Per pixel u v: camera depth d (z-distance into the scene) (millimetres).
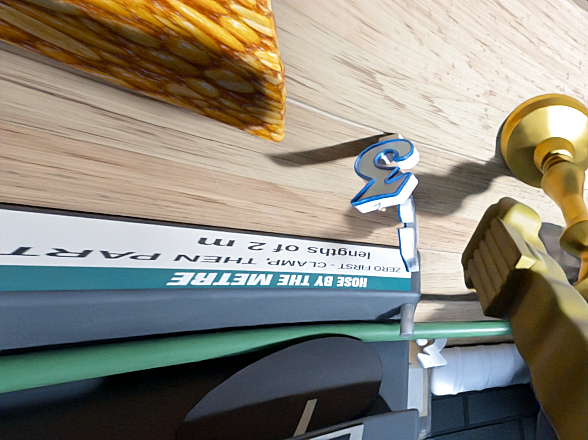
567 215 233
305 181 262
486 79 232
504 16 207
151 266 257
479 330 372
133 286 249
